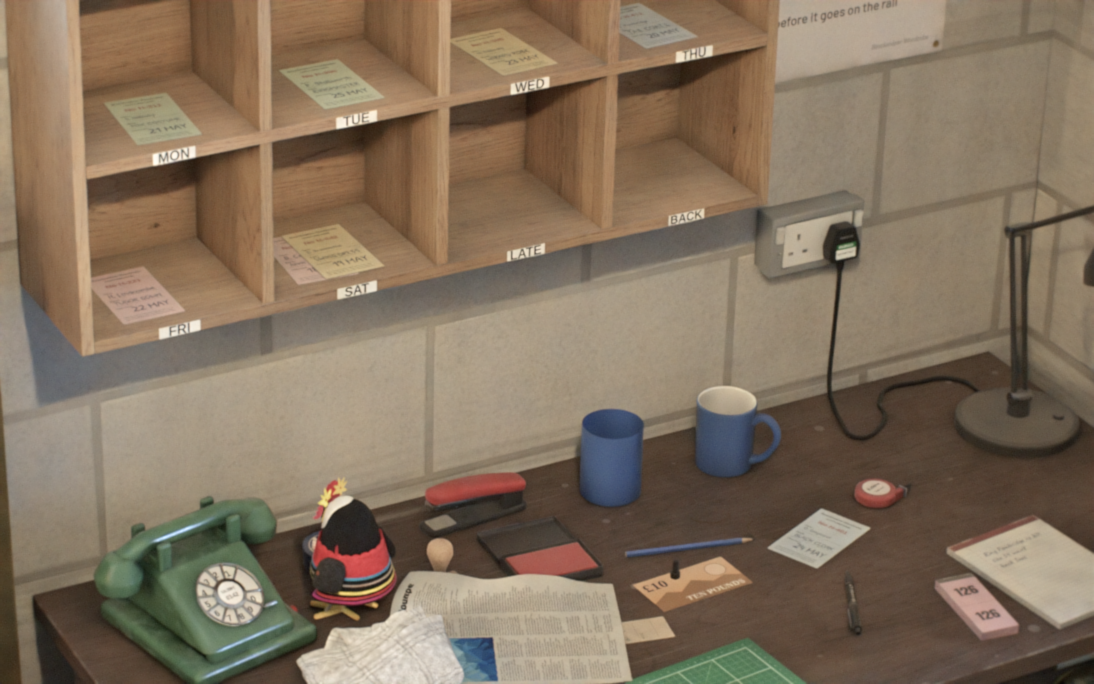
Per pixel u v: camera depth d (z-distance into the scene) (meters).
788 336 4.183
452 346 3.913
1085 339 4.265
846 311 4.215
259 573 3.660
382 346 3.858
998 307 4.355
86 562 3.782
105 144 3.361
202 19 3.483
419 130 3.557
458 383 3.943
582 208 3.720
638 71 3.858
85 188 3.320
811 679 3.632
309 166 3.682
